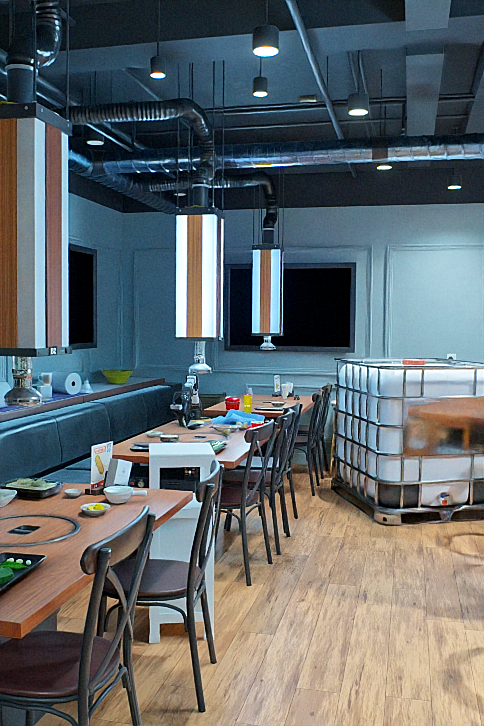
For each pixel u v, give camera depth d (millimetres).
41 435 4779
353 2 3666
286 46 3969
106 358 7538
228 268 7538
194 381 5325
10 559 2186
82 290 6792
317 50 4022
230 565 4377
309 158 5095
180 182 6373
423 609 3712
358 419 5774
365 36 3814
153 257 7817
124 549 2026
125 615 2087
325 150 5046
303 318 7397
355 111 4219
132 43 3954
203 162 4717
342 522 5348
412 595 3906
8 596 1937
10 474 4359
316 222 7386
